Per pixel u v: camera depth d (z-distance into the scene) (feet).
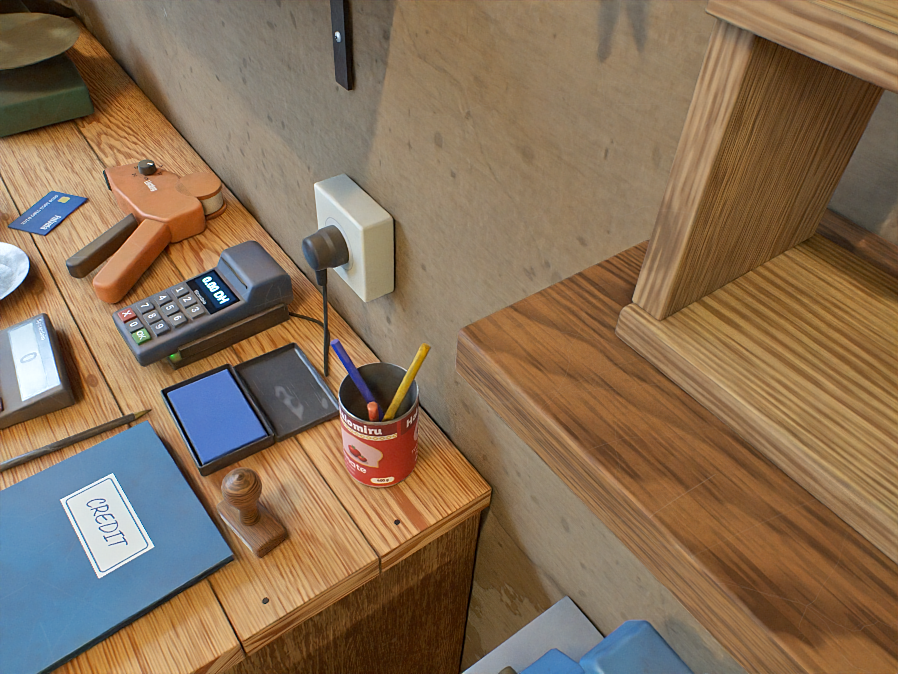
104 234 2.793
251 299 2.496
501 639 2.646
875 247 0.883
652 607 1.704
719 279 0.735
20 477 2.111
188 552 1.907
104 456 2.113
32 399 2.227
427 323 2.107
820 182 0.742
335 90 2.004
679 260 0.656
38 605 1.789
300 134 2.334
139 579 1.848
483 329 0.749
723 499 0.612
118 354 2.478
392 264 2.106
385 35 1.681
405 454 2.070
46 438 2.214
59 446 2.173
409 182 1.863
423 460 2.216
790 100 0.598
